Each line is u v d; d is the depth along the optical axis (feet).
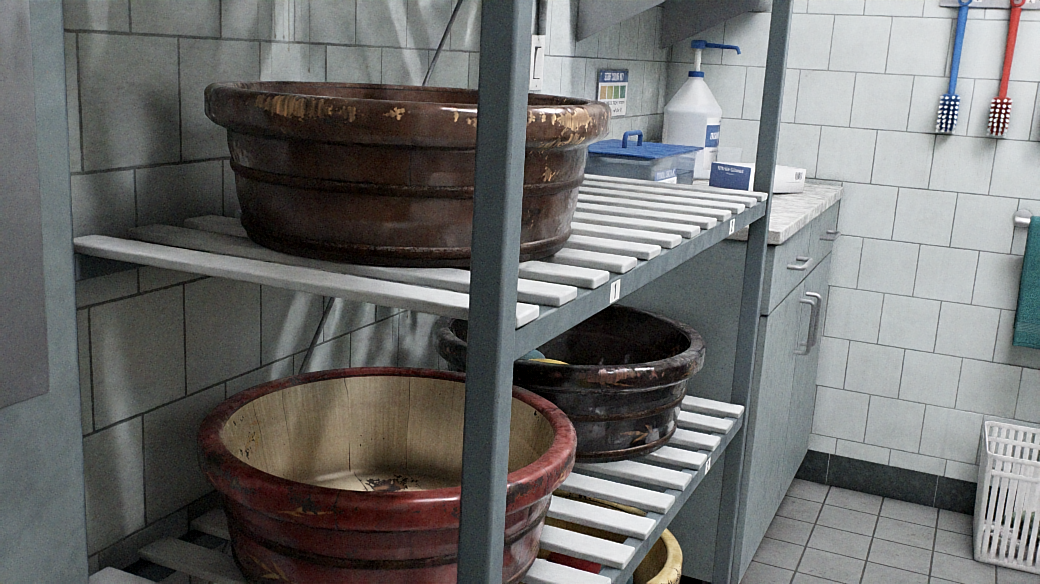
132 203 3.941
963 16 8.765
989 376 9.316
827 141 9.528
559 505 4.739
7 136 2.591
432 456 4.788
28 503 2.820
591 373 4.975
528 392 4.585
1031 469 9.186
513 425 4.571
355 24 5.121
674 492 5.047
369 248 3.371
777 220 7.163
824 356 9.906
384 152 3.250
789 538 8.931
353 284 3.135
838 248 9.664
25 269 2.697
